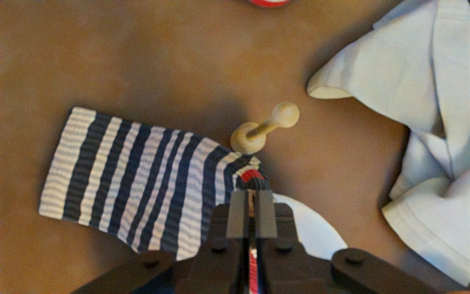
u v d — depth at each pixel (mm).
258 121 290
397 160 306
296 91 298
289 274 99
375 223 296
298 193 288
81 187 252
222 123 285
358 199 296
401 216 285
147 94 279
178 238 202
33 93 265
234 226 124
